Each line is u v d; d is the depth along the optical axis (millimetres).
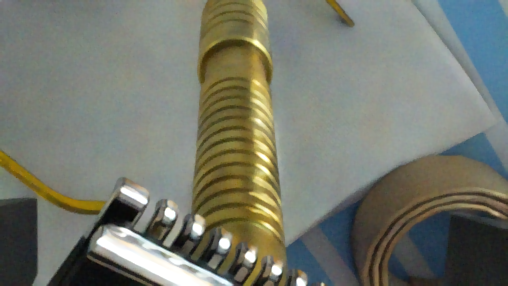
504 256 90
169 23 360
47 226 397
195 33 363
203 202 109
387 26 367
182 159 388
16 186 388
